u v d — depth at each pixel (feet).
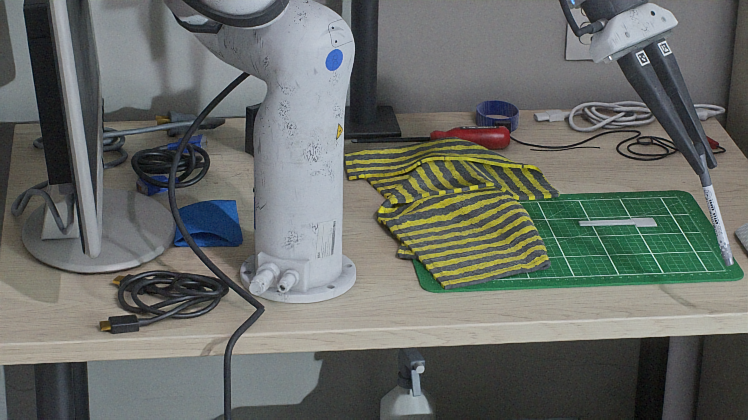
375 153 7.818
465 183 7.500
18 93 8.162
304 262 6.654
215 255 7.024
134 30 8.112
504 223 7.164
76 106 6.117
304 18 6.353
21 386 8.742
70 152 6.186
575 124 8.269
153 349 6.456
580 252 7.084
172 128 8.008
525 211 7.222
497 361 9.005
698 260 7.043
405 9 8.226
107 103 8.231
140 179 7.533
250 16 6.158
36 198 7.451
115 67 8.169
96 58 7.649
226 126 8.166
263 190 6.621
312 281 6.716
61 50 6.027
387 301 6.717
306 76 6.361
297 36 6.327
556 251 7.088
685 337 9.081
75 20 6.571
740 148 8.373
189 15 6.519
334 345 6.537
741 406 8.483
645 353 8.736
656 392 8.802
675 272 6.948
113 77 8.186
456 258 6.956
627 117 8.211
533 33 8.346
